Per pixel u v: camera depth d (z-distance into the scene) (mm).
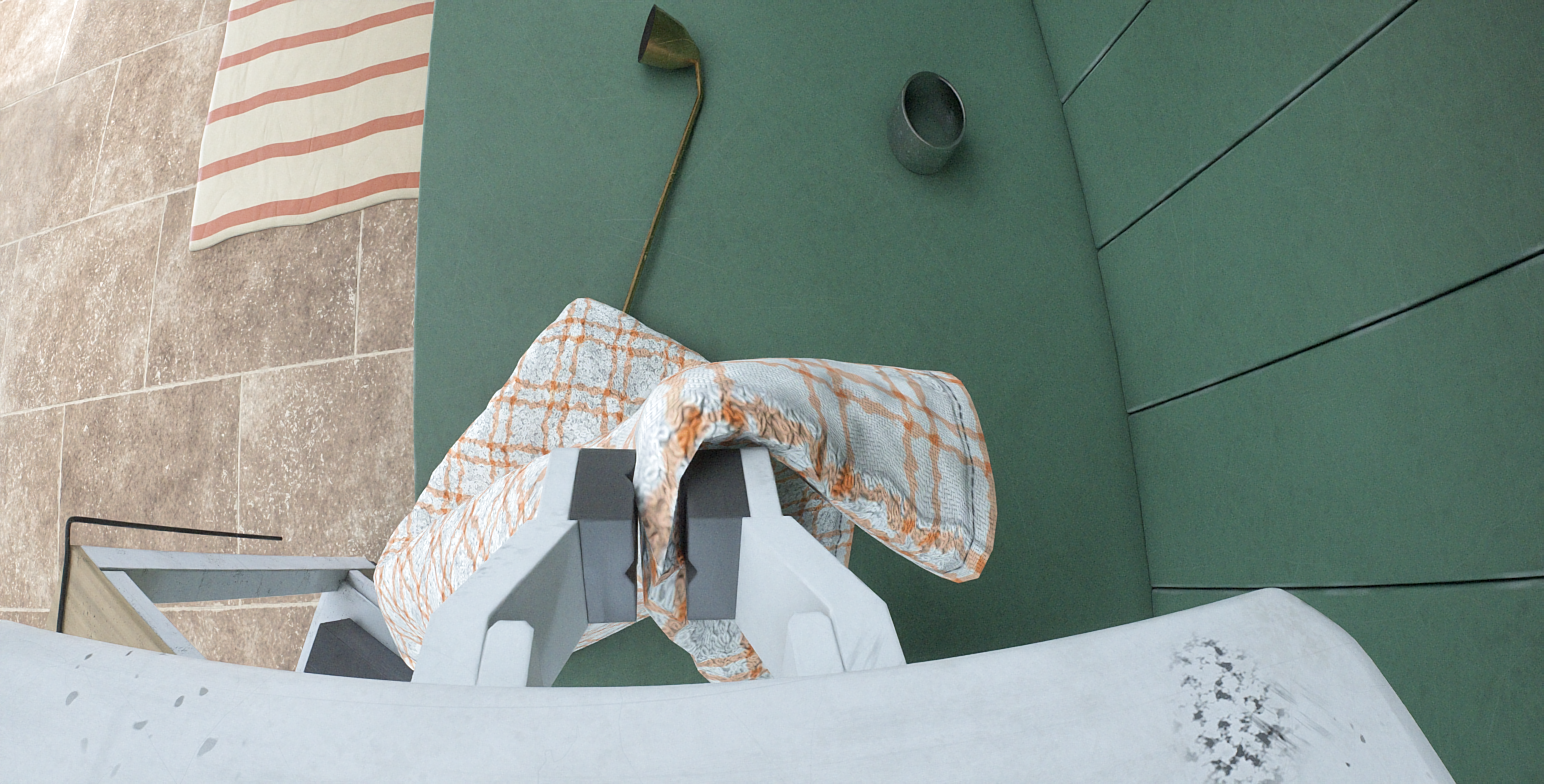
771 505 90
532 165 331
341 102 1208
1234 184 258
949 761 51
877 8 385
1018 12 406
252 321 1101
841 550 273
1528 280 122
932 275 355
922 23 389
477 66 338
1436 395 161
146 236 1085
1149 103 311
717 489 92
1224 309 274
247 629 995
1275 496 246
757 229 343
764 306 336
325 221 1163
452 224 319
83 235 1053
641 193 338
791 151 356
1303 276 223
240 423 1063
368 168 1188
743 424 97
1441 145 150
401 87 1235
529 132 335
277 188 1149
